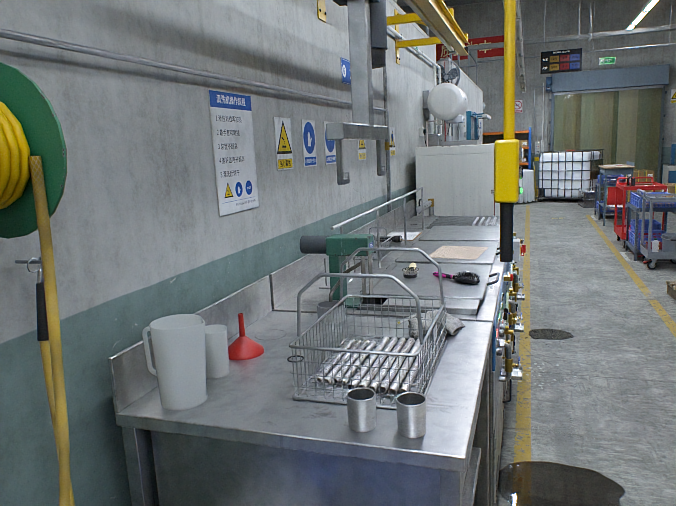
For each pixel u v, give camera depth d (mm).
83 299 1337
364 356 1576
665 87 13435
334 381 1437
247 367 1587
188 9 1731
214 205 1890
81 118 1324
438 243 3236
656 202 6546
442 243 3230
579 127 14148
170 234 1659
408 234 3783
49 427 1247
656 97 13514
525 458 2670
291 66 2483
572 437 2837
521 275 6272
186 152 1731
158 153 1600
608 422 2967
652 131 13659
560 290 5577
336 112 3070
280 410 1313
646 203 6648
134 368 1392
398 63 4460
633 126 13766
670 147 13643
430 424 1213
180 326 1574
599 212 10077
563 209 11850
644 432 2851
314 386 1422
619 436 2824
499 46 11772
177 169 1688
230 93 1972
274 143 2328
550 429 2925
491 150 4548
